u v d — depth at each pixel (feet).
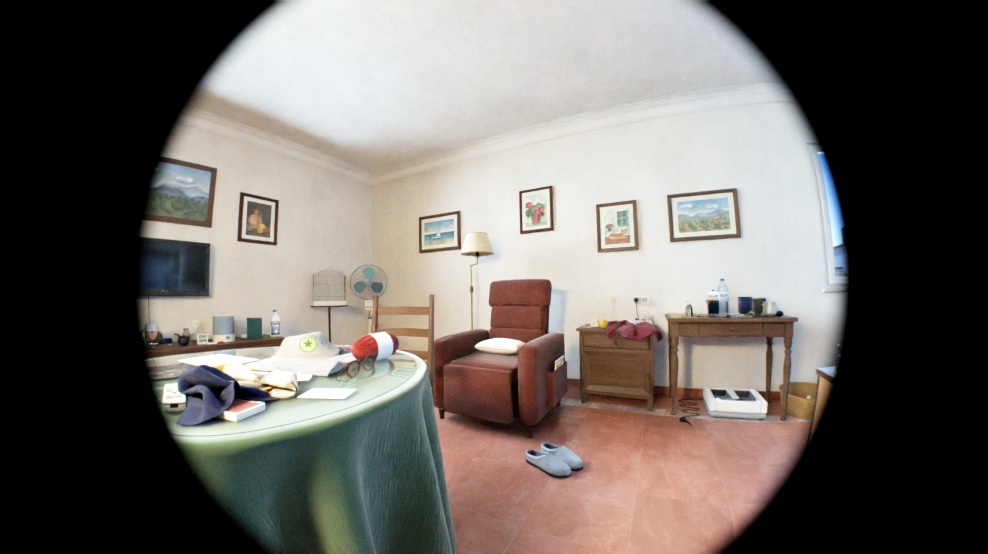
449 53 6.663
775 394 7.087
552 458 4.996
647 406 7.662
